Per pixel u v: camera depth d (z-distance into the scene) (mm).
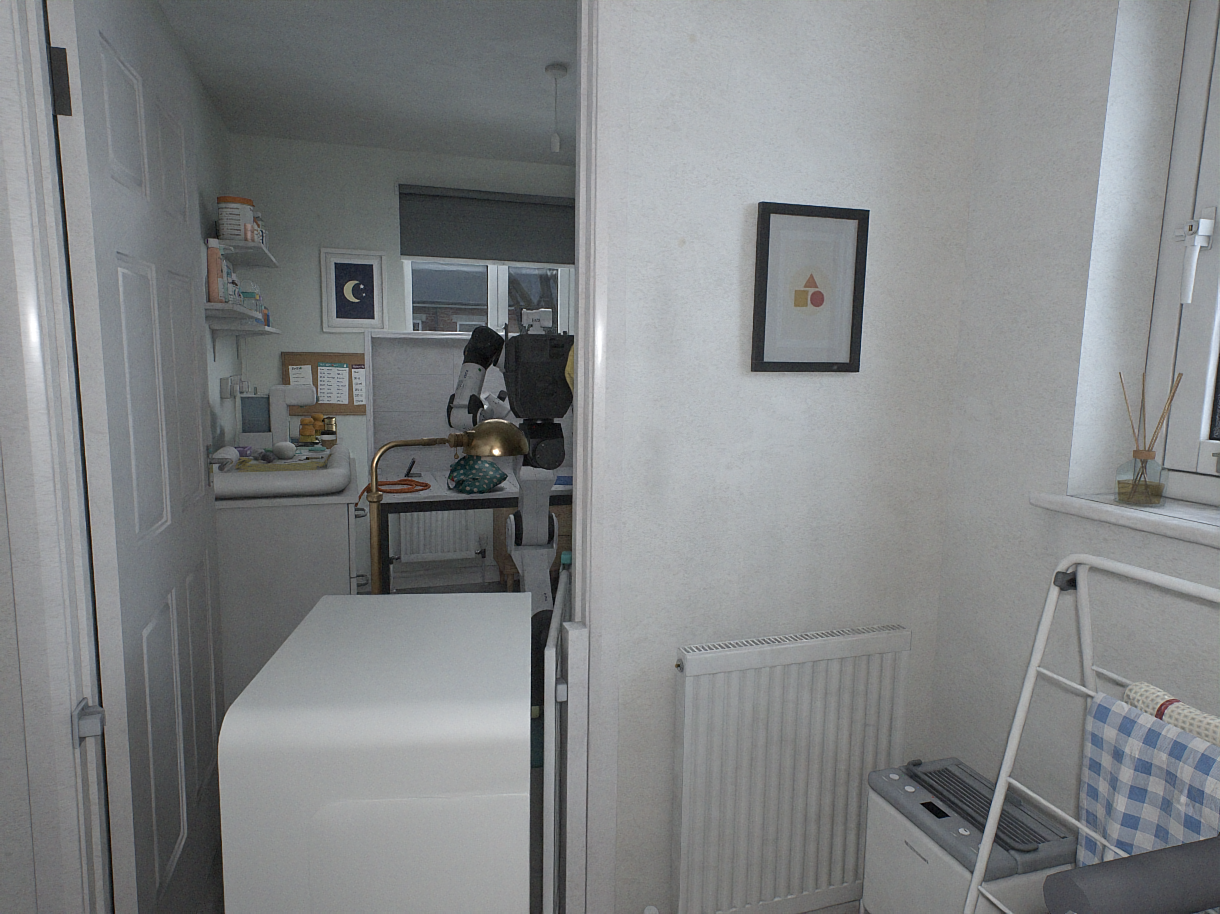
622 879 1623
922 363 1685
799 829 1654
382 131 3753
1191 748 922
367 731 976
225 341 3478
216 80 3092
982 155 1632
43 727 1243
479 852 1001
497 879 1009
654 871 1644
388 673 1095
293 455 2921
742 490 1590
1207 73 1367
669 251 1474
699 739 1549
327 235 4042
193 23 2554
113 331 1360
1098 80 1385
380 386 3586
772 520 1621
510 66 2863
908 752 1815
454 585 4457
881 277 1625
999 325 1599
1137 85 1385
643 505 1526
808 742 1632
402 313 4206
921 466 1720
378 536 1874
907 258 1638
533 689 2787
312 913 991
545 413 2870
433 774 985
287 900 990
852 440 1656
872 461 1679
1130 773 977
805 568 1662
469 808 992
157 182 1666
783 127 1512
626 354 1474
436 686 1056
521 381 2808
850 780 1686
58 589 1228
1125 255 1429
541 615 2889
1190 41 1393
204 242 3022
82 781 1287
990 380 1625
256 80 3079
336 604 1378
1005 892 1323
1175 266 1422
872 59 1552
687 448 1540
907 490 1717
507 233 4303
